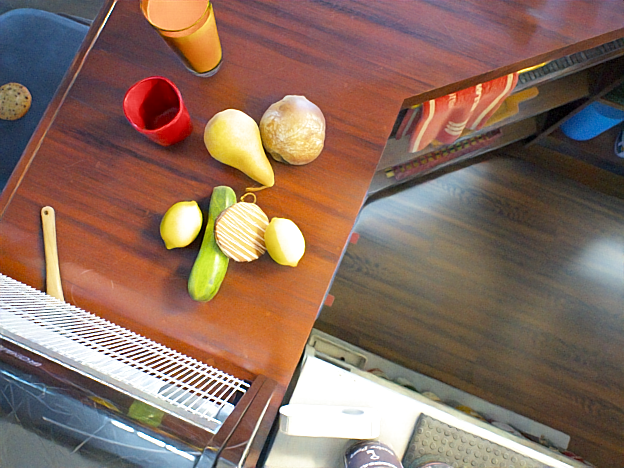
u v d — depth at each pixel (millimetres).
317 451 591
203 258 589
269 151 639
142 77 678
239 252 593
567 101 1321
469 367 1645
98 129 665
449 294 1688
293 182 650
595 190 1747
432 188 1753
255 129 604
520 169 1763
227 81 675
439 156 1625
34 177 654
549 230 1724
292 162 632
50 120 667
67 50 990
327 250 634
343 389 604
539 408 1620
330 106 668
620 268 1698
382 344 1660
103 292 626
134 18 693
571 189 1749
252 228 607
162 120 659
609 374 1637
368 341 1663
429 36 685
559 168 1762
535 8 691
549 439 1407
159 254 634
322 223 640
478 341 1660
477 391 1631
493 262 1706
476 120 950
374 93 671
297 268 630
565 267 1701
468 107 801
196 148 659
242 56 682
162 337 616
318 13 692
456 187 1753
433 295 1688
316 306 621
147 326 619
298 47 683
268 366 609
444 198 1746
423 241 1720
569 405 1621
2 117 956
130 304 624
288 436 595
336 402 601
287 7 694
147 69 680
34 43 992
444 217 1734
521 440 985
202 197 647
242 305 622
